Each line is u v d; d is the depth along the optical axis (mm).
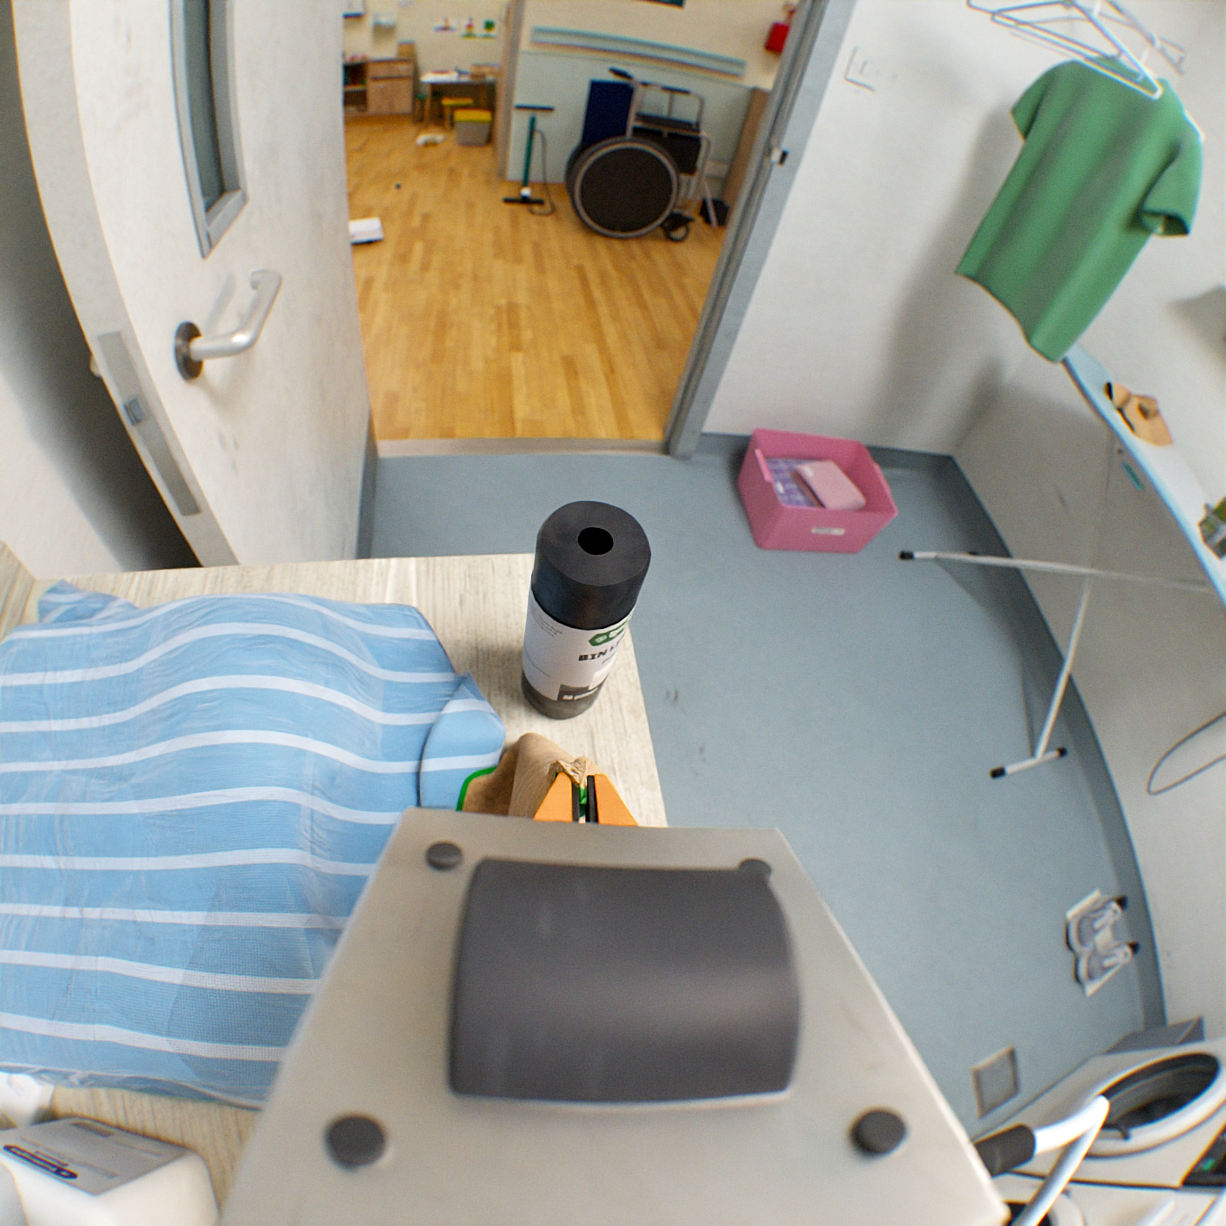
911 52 820
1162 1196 261
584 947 54
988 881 1276
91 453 486
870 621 1682
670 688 1455
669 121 2444
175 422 396
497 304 2301
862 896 1226
